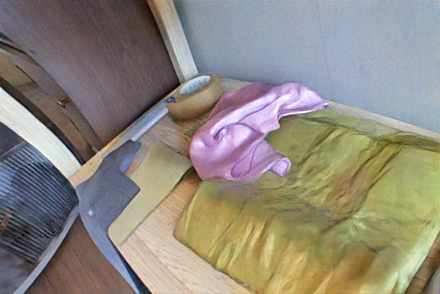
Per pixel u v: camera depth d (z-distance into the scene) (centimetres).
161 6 65.9
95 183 55.7
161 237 47.9
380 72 56.8
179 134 65.2
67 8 59.4
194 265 44.1
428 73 51.7
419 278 40.2
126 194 54.0
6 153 64.7
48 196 73.0
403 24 47.3
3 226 63.4
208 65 84.4
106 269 71.2
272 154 51.3
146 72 79.8
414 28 46.9
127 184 55.6
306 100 62.1
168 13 68.3
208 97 67.2
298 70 67.5
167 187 53.7
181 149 61.5
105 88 71.4
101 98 71.5
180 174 54.6
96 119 72.5
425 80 53.0
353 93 64.0
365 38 53.1
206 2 65.6
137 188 54.5
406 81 55.3
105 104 73.1
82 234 80.1
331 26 54.7
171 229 48.6
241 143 54.9
